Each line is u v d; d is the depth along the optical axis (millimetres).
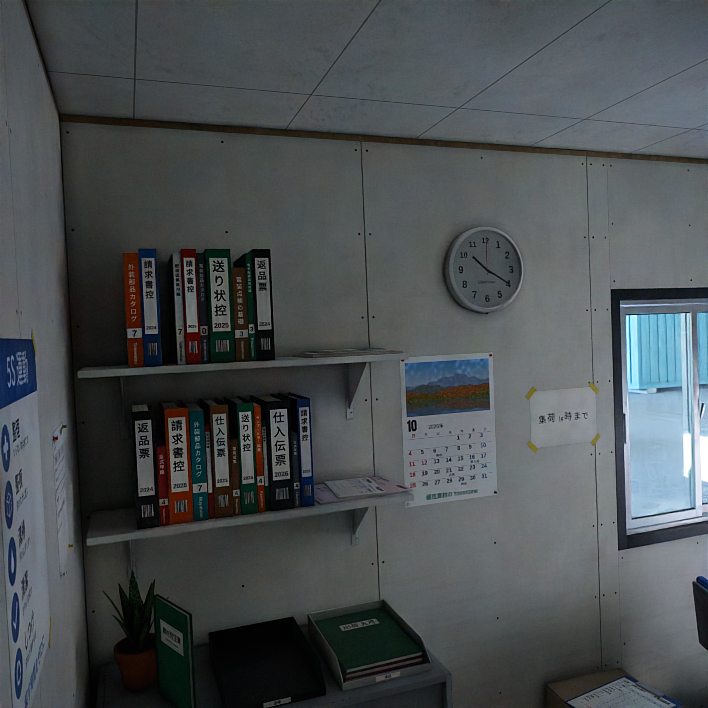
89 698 1804
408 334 2168
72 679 1408
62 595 1307
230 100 1750
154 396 1894
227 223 1959
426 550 2202
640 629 2523
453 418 2229
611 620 2474
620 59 1584
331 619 1962
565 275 2379
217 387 1956
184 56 1467
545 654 2374
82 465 1831
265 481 1766
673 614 2579
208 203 1939
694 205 2584
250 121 1926
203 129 1930
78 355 1823
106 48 1411
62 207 1755
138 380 1878
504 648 2314
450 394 2224
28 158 1141
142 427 1646
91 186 1828
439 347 2208
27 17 1228
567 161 2375
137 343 1645
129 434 1872
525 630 2343
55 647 1163
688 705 2612
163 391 1903
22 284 1002
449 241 2215
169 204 1901
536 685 2362
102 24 1305
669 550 2567
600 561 2452
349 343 2097
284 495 1777
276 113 1867
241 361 1733
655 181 2515
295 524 2045
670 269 2547
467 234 2193
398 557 2167
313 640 1905
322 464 2072
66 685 1296
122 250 1858
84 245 1824
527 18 1353
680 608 2590
